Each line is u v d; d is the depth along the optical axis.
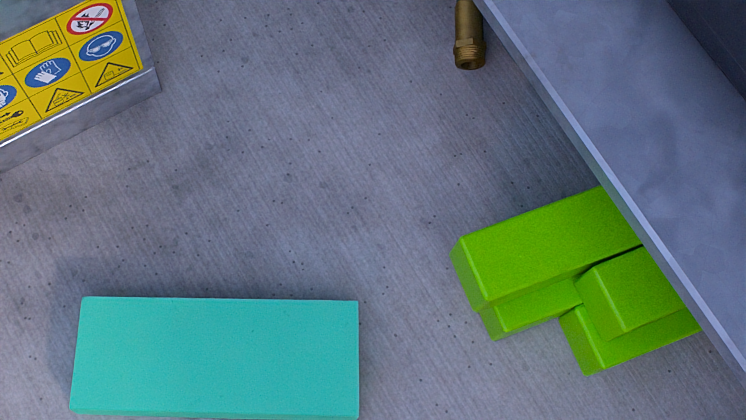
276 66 0.863
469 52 0.843
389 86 0.859
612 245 0.711
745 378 0.555
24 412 0.764
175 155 0.834
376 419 0.769
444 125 0.849
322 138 0.842
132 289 0.797
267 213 0.820
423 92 0.858
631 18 0.617
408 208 0.824
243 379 0.739
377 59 0.867
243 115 0.847
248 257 0.807
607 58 0.608
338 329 0.753
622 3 0.620
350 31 0.875
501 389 0.778
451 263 0.810
